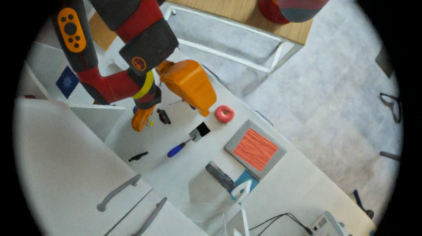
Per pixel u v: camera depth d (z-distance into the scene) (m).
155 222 0.384
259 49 1.482
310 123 1.488
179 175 0.887
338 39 1.390
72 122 0.454
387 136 1.405
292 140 1.519
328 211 0.793
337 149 1.478
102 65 0.883
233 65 1.520
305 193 0.823
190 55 1.554
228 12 0.779
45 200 0.239
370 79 1.384
